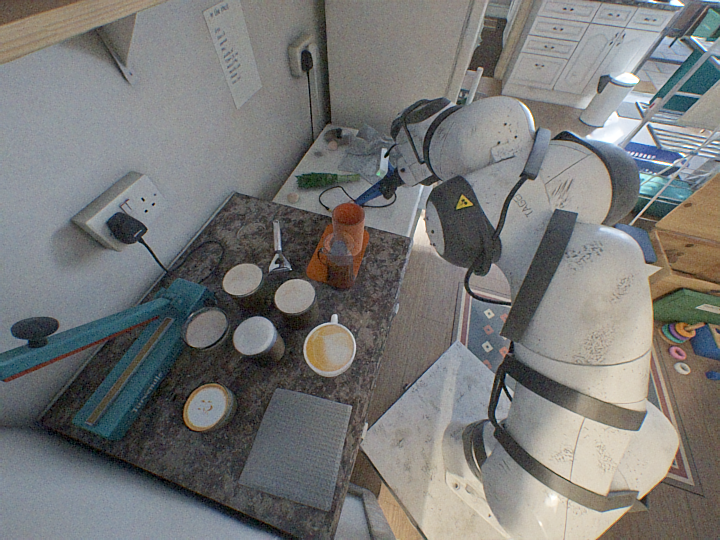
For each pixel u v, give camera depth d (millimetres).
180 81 592
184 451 483
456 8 868
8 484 308
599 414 236
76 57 420
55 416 506
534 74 2980
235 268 596
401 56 1015
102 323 428
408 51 997
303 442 491
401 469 593
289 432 498
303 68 973
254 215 803
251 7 725
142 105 531
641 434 303
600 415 236
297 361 576
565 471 265
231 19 674
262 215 804
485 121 303
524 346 273
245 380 552
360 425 515
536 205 261
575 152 273
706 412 1393
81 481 376
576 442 258
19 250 419
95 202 492
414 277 1784
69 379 537
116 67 473
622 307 210
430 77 1041
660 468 295
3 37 216
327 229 778
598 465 254
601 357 224
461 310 1657
